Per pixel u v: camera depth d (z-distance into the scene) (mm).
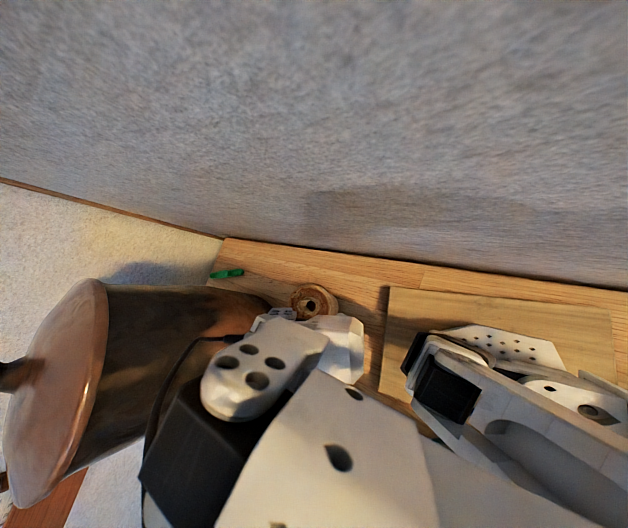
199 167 107
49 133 104
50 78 62
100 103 69
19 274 365
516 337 180
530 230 98
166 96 59
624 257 106
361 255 342
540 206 75
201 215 276
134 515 681
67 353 151
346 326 112
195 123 69
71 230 401
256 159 85
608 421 115
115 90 61
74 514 537
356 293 296
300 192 112
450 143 54
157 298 222
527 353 174
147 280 529
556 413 77
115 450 166
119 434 158
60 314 185
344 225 164
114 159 123
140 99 63
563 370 161
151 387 170
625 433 110
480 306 209
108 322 164
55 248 390
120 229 459
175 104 61
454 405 106
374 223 141
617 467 61
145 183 166
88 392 135
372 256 324
